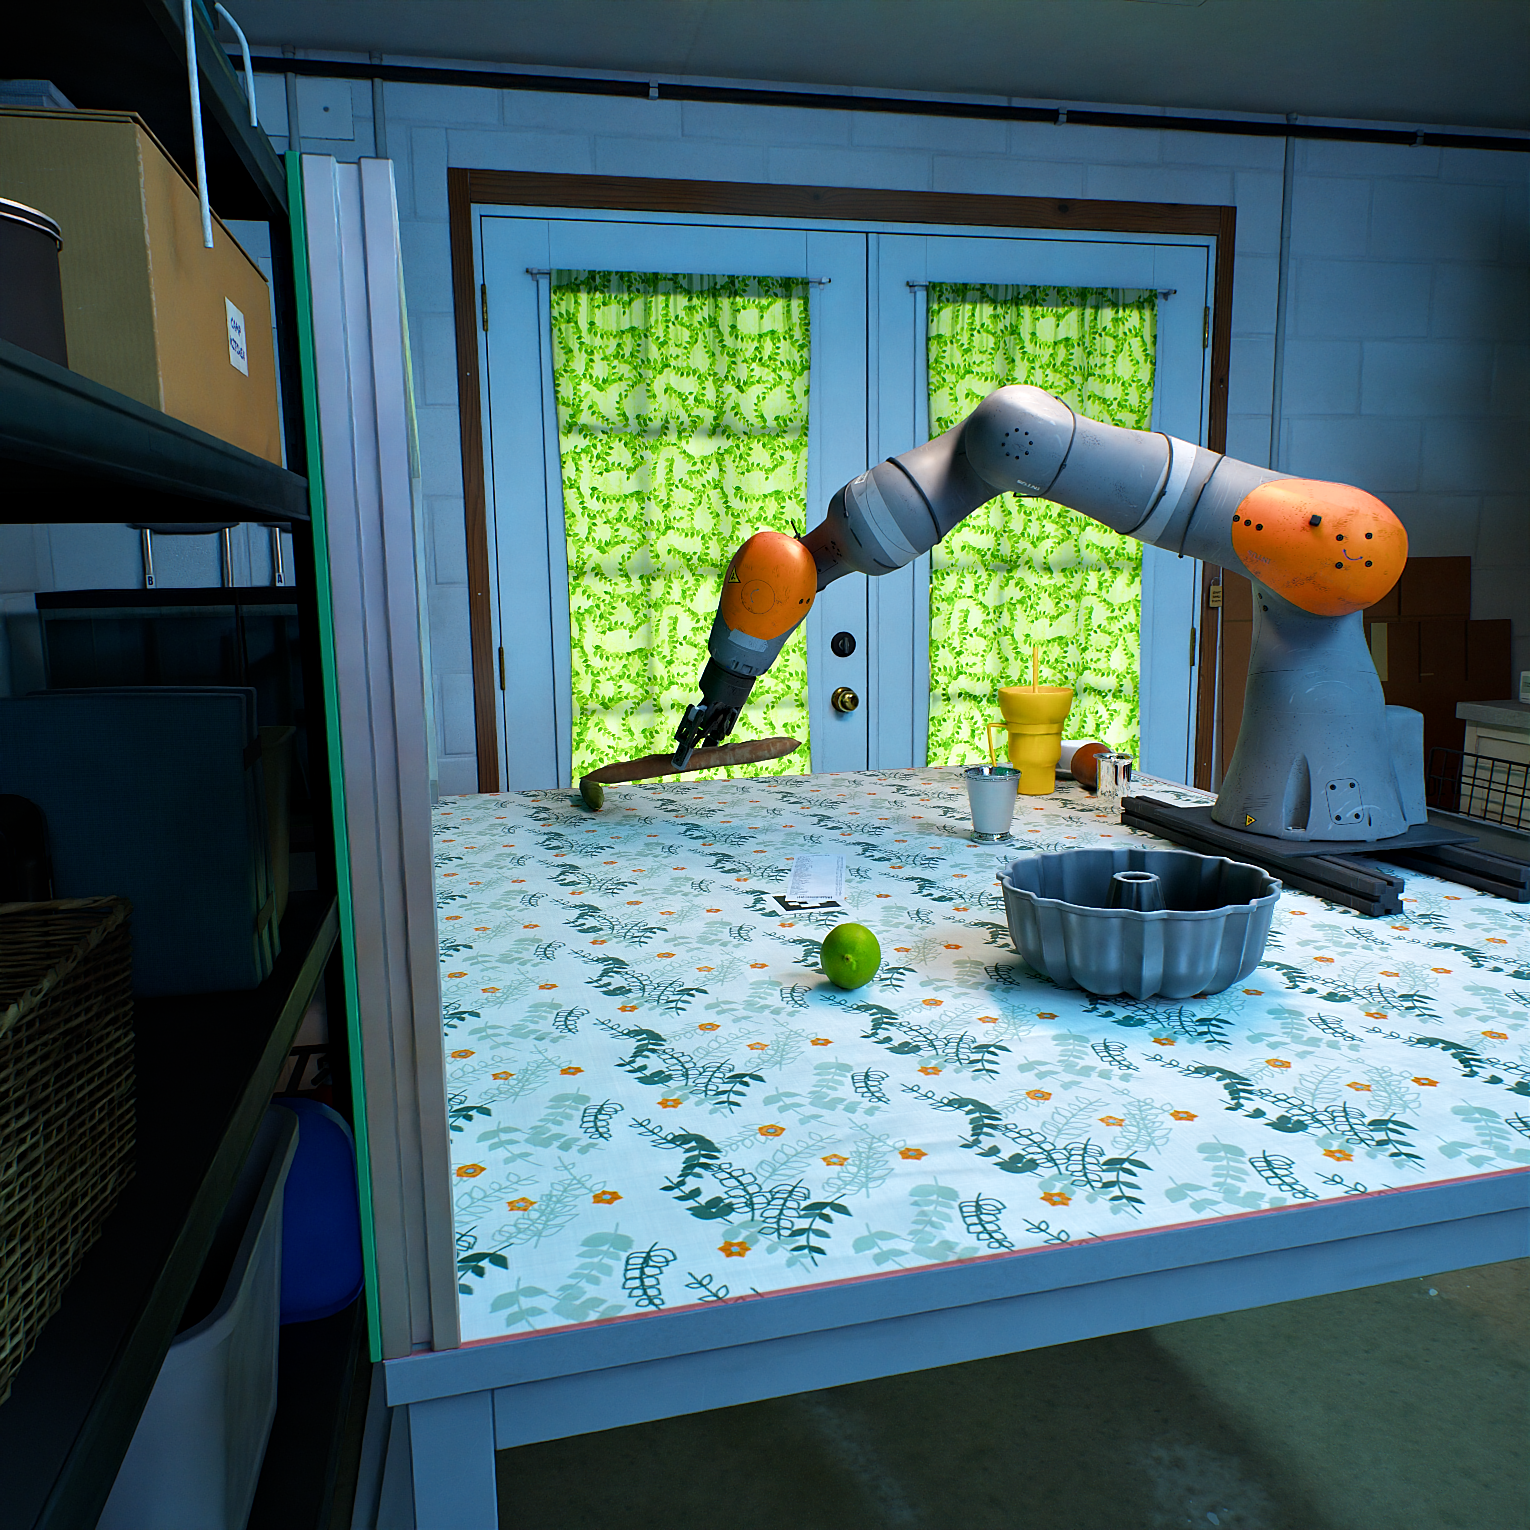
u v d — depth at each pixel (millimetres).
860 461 3115
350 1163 1862
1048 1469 1766
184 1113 1177
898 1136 890
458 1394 661
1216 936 1102
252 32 2625
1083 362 3174
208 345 1352
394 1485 1722
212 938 1471
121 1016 1006
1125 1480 1744
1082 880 1335
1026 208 3090
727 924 1413
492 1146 884
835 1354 727
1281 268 3256
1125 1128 898
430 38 2665
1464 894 1495
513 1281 718
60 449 790
